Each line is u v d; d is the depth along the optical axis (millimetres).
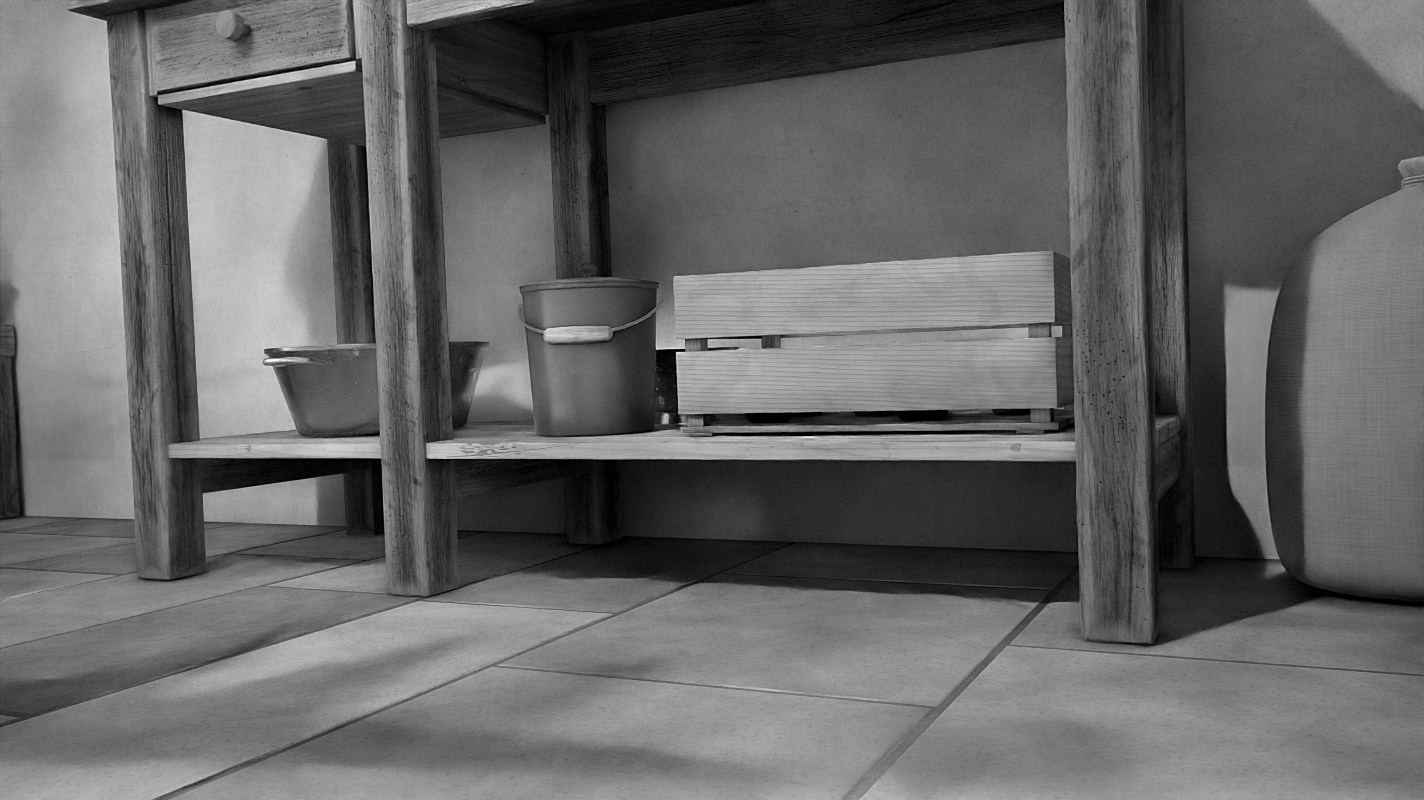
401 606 1546
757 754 920
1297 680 1068
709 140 1988
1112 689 1059
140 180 1790
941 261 1382
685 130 2007
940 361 1388
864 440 1345
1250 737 921
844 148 1889
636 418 1625
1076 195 1214
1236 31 1641
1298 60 1611
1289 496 1393
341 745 982
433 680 1173
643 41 1936
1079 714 991
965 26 1713
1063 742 923
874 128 1866
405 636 1371
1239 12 1639
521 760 927
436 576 1612
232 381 2479
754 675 1147
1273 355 1423
